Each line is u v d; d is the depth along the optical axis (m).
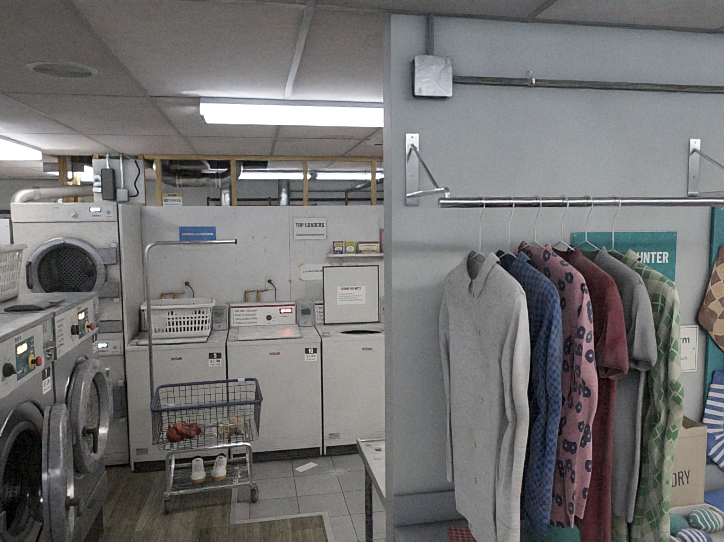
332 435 4.362
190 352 4.111
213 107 2.609
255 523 3.423
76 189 4.722
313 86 2.412
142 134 3.697
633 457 1.268
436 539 1.610
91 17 1.579
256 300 5.010
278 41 1.803
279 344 4.227
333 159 5.034
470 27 1.611
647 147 1.747
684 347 1.826
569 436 1.221
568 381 1.221
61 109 2.855
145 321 4.587
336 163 5.700
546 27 1.653
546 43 1.657
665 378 1.228
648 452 1.283
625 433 1.278
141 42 1.803
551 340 1.141
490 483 1.297
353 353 4.339
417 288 1.647
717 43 1.761
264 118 2.685
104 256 4.041
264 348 4.209
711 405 1.841
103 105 2.766
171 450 3.499
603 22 1.651
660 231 1.776
